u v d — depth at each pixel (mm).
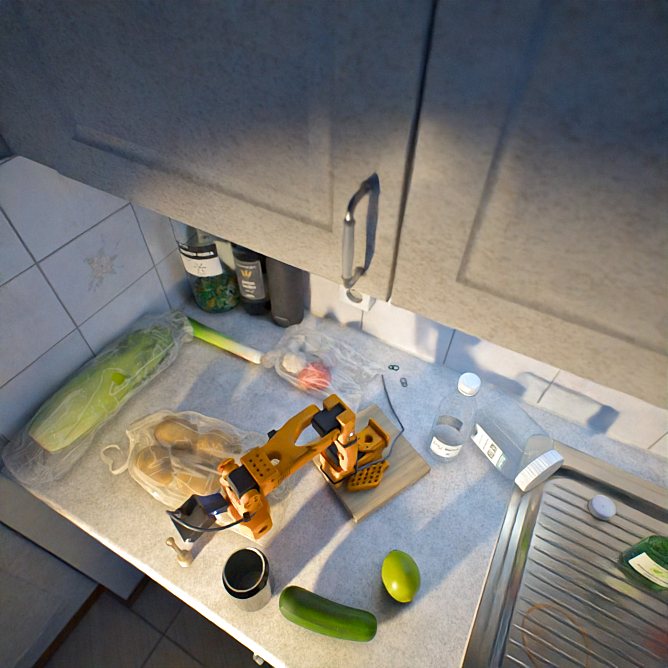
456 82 304
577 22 256
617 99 269
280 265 937
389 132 350
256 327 1080
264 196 468
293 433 613
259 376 988
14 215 695
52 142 586
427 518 798
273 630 688
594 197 310
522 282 382
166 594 1512
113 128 508
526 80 288
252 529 601
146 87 443
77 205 778
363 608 708
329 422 624
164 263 1015
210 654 1410
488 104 304
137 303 988
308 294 1082
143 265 962
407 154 356
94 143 549
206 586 725
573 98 279
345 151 381
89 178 600
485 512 806
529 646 689
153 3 378
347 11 309
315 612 663
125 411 927
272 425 911
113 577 1346
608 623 711
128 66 437
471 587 730
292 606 661
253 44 358
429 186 364
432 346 989
